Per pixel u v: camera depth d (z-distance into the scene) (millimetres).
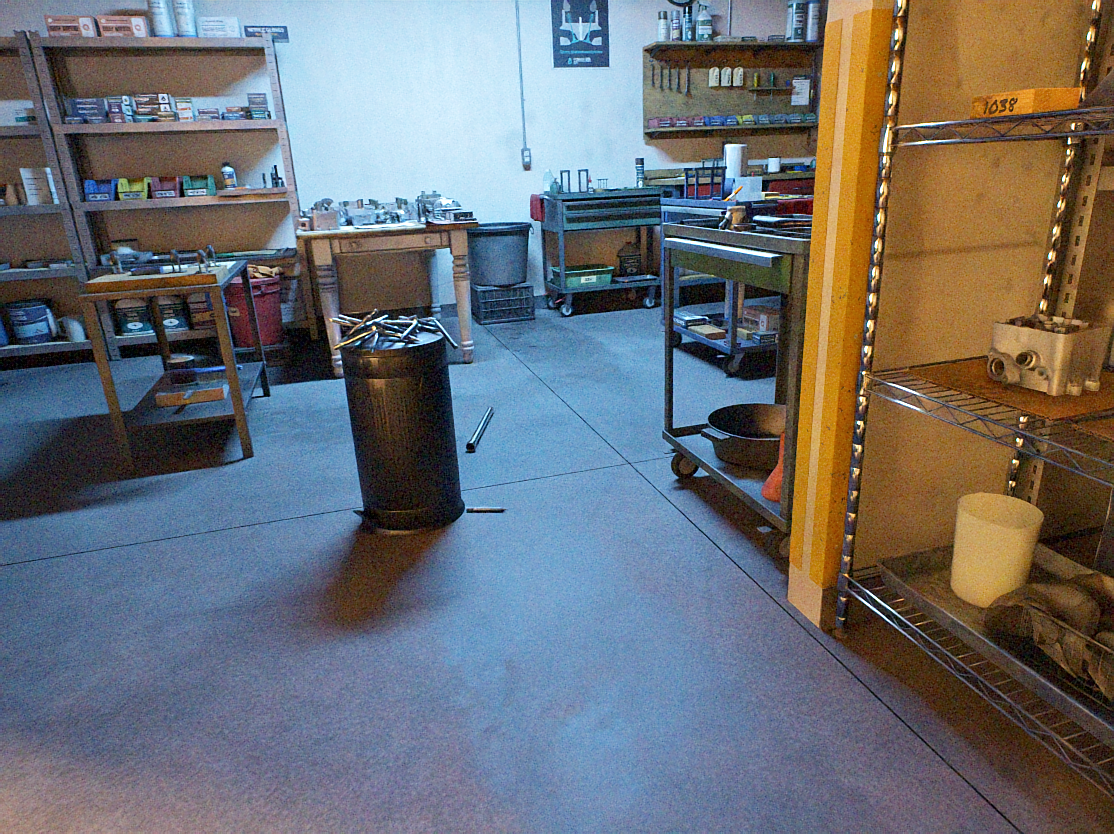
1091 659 1146
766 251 1672
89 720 1419
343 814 1181
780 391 2473
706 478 2382
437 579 1858
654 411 3059
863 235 1321
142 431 3112
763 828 1121
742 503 2195
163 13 4042
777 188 5173
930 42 1246
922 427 1506
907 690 1396
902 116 1273
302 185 4773
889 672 1447
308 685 1488
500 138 5048
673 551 1940
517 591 1788
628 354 4016
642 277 5324
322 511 2274
